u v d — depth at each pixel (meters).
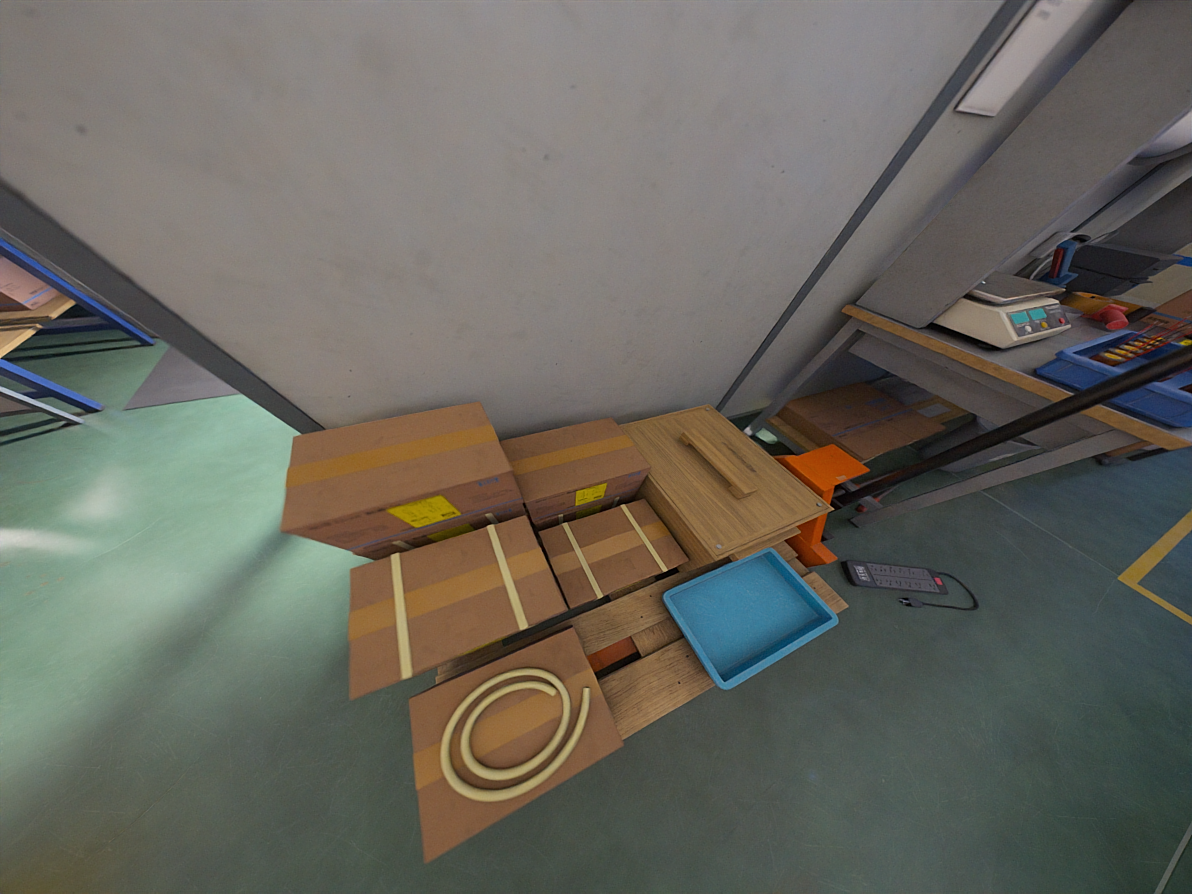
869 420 1.263
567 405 0.854
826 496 0.812
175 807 0.609
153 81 0.253
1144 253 1.010
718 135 0.432
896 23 0.397
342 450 0.498
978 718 0.790
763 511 0.734
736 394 1.201
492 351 0.607
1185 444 0.534
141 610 0.832
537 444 0.753
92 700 0.706
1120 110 0.489
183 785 0.628
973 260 0.674
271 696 0.730
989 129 0.585
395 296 0.458
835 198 0.592
